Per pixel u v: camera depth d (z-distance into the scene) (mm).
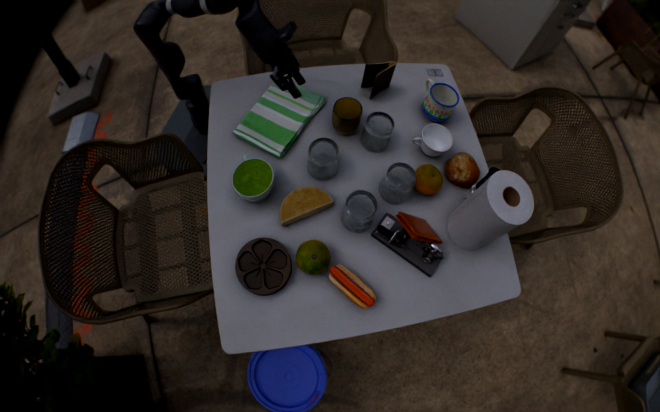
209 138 855
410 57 1973
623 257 1825
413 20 2098
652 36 1994
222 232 794
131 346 1310
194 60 1776
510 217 650
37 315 1217
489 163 1297
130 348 1306
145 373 1275
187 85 1015
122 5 1897
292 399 1160
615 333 1555
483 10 1915
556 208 1271
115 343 1296
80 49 1724
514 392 1500
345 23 1299
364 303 768
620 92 2371
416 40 2032
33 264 1286
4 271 1212
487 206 663
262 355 1189
